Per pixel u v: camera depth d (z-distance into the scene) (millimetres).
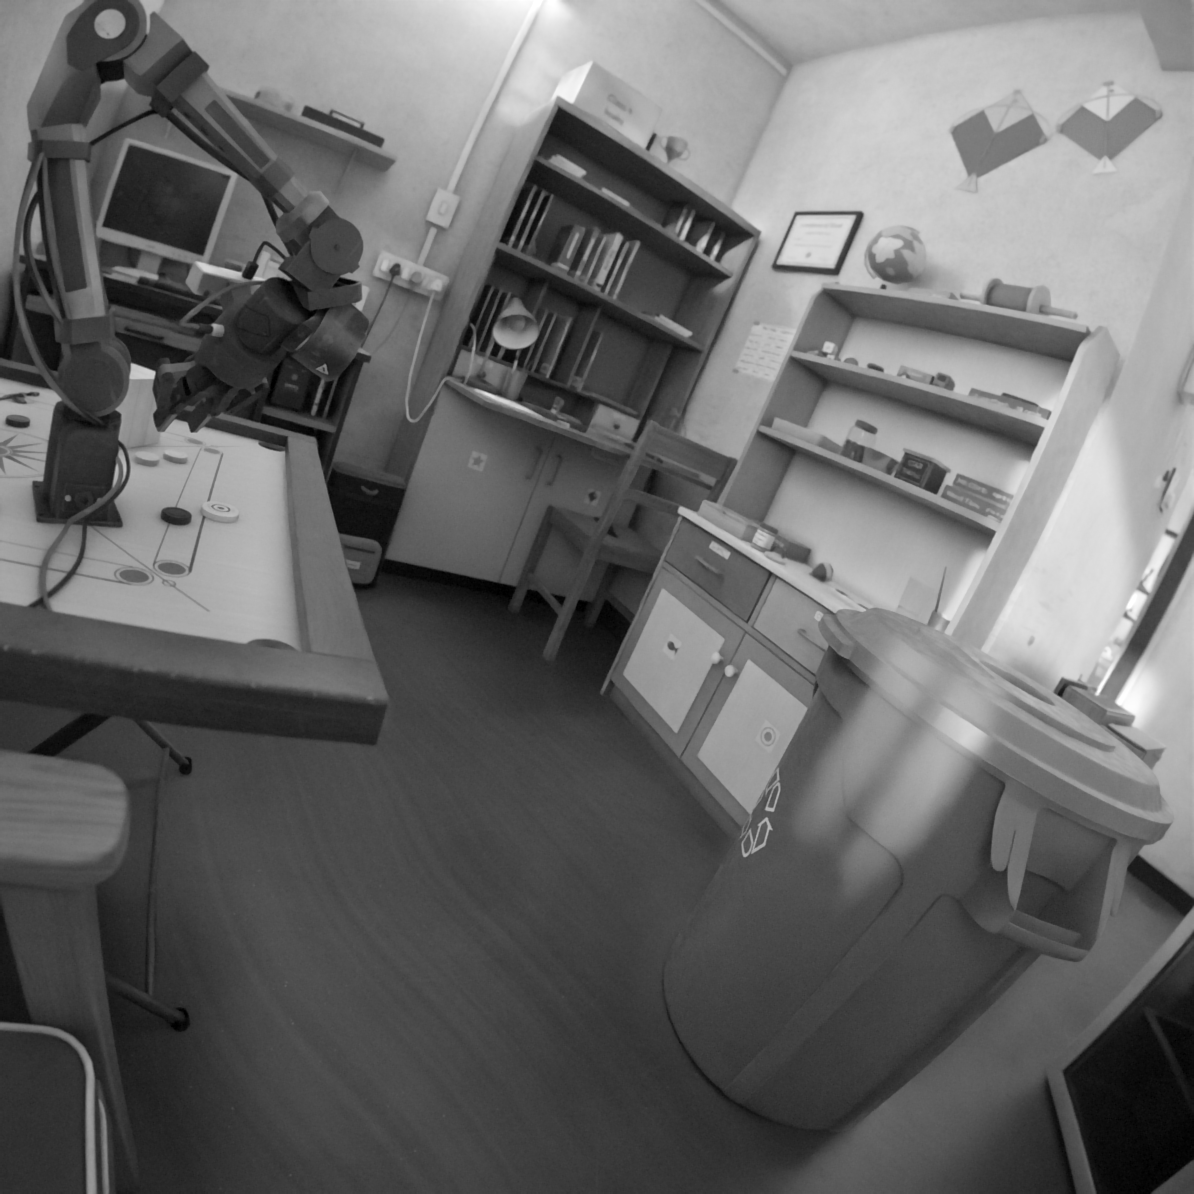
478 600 2394
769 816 891
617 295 2452
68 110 310
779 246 2209
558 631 2116
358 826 1092
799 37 2055
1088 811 560
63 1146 224
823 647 1370
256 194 1706
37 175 317
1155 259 1113
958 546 1486
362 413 2226
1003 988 670
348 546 1930
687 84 2149
